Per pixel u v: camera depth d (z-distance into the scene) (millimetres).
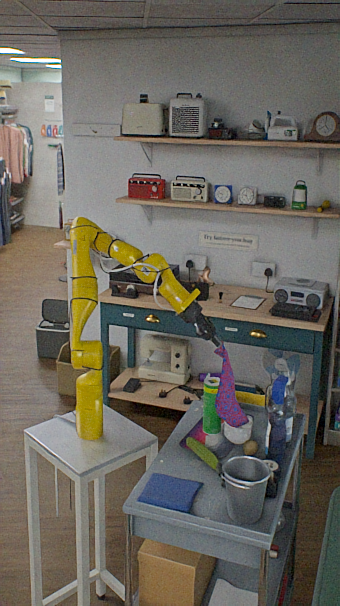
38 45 5534
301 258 3959
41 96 9330
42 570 2840
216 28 3792
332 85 3651
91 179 4343
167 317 3813
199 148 4019
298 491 2379
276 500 1860
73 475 2045
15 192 9894
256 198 3967
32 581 2421
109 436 2225
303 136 3776
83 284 2176
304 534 3086
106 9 3099
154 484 1916
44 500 3319
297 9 3073
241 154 3933
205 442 2156
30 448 2264
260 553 1711
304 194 3722
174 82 3973
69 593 2545
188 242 4202
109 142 4229
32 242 9030
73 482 3472
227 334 3700
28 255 8305
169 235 4238
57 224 9766
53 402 4363
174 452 2100
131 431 2259
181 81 3956
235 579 2077
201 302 3817
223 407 2130
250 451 2068
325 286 3735
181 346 4191
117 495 3363
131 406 4316
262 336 3603
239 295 3958
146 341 4285
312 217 3713
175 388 4208
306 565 2887
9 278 7267
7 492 3384
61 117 9297
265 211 3725
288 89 3741
